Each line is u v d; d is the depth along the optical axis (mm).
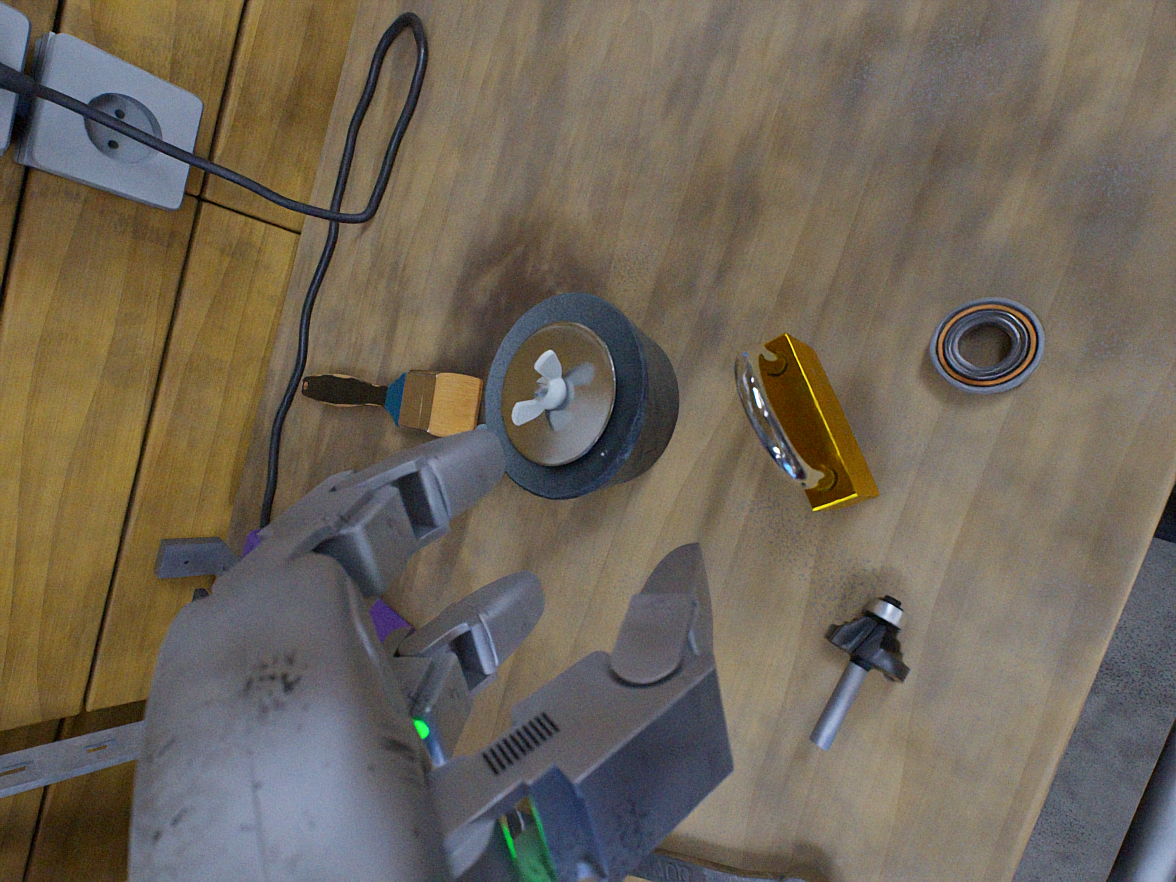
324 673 96
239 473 531
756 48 263
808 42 249
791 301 242
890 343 218
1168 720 780
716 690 113
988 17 210
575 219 316
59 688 474
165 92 371
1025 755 183
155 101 369
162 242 440
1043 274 193
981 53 210
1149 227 178
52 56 331
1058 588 182
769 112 256
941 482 204
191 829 78
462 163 379
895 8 229
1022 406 192
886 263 221
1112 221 184
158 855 76
